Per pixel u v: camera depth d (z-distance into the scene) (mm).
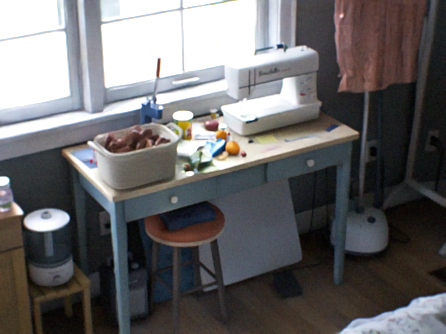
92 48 4117
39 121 4160
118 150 3835
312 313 4439
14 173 4144
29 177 4186
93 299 4549
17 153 4098
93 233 4452
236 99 4554
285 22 4538
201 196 4032
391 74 4546
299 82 4369
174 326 4238
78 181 4211
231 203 4631
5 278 3840
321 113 4518
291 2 4514
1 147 4051
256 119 4284
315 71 4388
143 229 4472
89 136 4239
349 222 4816
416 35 4529
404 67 4585
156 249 4298
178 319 4233
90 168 4017
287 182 4765
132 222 4537
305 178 4967
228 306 4493
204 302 4522
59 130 4134
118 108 4281
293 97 4406
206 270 4379
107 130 4272
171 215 4121
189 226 4120
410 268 4773
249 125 4277
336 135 4300
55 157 4213
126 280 4015
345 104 4920
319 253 4902
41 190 4238
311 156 4249
